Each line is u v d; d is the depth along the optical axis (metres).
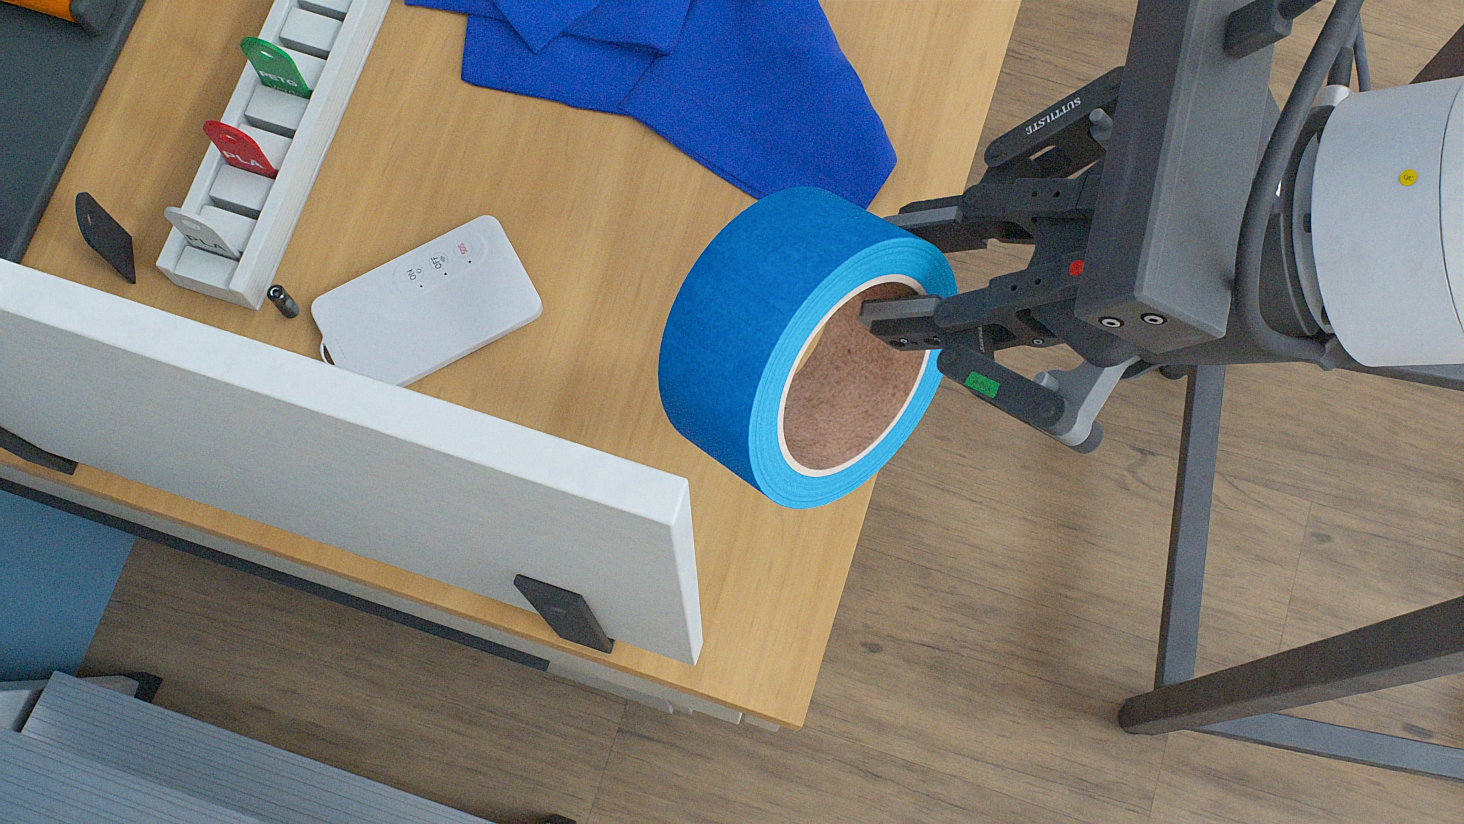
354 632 1.418
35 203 0.685
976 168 1.540
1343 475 1.447
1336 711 1.386
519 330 0.675
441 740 1.390
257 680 1.407
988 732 1.385
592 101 0.703
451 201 0.693
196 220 0.625
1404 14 1.581
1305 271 0.415
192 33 0.718
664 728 1.390
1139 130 0.387
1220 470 1.450
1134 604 1.415
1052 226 0.499
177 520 0.664
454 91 0.708
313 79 0.686
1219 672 1.111
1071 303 0.481
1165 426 1.462
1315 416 1.463
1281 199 0.410
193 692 1.405
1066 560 1.427
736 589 0.641
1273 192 0.359
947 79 0.706
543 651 0.705
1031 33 1.581
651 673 0.632
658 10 0.700
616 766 1.381
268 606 1.426
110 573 1.416
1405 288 0.390
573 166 0.697
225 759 1.154
